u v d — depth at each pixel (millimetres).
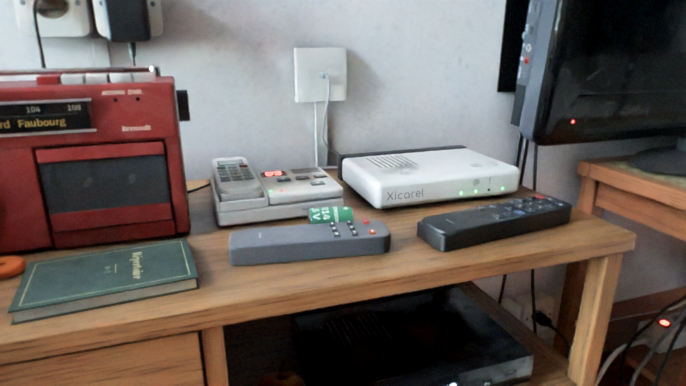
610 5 733
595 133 822
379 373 534
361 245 459
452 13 790
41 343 343
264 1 691
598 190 930
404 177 576
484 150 895
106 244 491
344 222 492
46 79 436
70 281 391
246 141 746
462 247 478
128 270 410
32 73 489
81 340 352
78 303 368
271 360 627
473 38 816
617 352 916
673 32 795
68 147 446
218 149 736
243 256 441
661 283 1195
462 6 792
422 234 497
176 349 384
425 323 628
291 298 399
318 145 780
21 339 338
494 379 556
